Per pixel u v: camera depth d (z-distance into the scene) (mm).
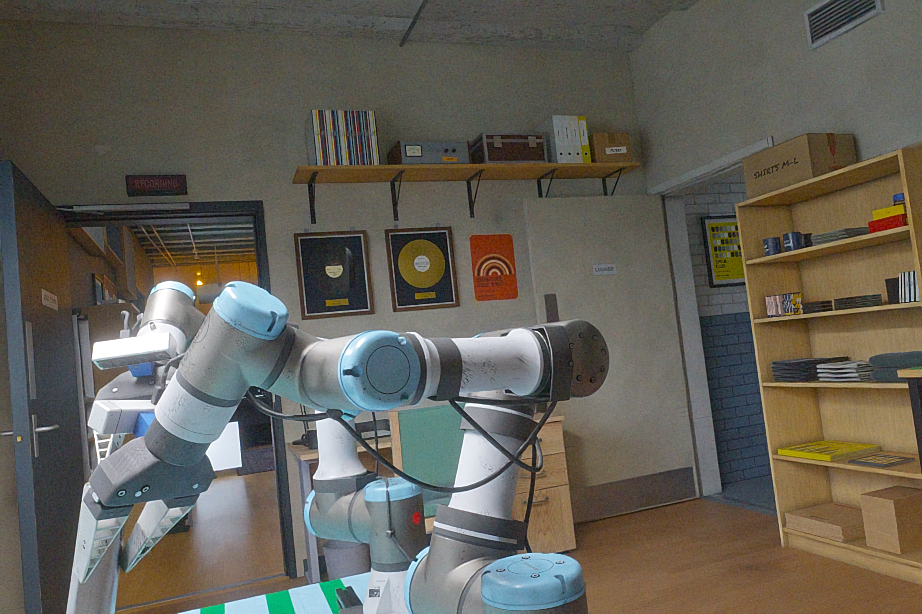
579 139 4378
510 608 559
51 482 2834
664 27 4537
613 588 3124
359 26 4077
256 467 8432
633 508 4387
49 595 2653
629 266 4559
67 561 2995
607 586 3157
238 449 8102
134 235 8966
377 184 4196
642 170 4862
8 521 3388
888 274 3161
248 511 5801
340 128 3848
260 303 598
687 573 3211
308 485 3576
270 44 4060
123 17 3685
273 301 620
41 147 3600
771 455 3449
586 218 4484
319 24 3997
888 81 3115
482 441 709
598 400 4381
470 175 4275
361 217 4142
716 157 4181
